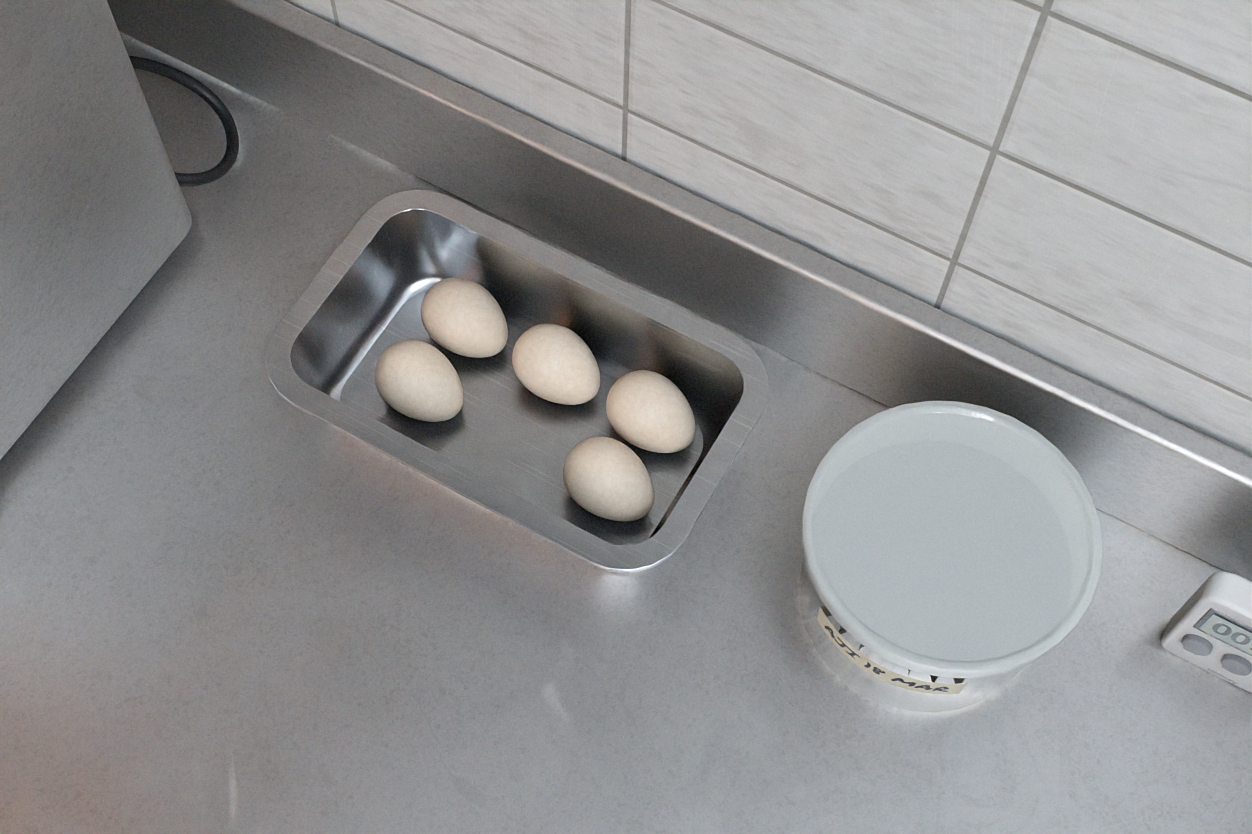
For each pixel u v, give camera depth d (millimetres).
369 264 987
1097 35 700
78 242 929
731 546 962
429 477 911
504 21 918
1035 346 908
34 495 973
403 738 910
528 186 1007
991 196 823
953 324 913
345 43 997
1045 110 753
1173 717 918
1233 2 649
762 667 929
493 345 991
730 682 925
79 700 919
